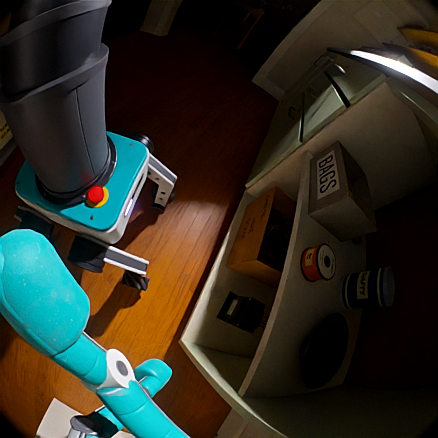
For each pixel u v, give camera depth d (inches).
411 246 14.00
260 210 25.19
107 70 32.76
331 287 14.46
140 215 27.02
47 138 4.81
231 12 100.07
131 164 12.95
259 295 26.65
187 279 27.10
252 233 23.62
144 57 41.21
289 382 9.21
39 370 8.42
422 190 14.48
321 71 28.83
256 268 21.82
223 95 49.49
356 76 13.30
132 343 19.58
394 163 15.28
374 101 11.42
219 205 34.51
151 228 27.21
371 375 9.12
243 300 21.78
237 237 27.48
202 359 14.24
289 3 78.33
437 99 2.79
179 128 36.60
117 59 35.80
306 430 3.30
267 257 26.05
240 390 8.16
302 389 9.32
